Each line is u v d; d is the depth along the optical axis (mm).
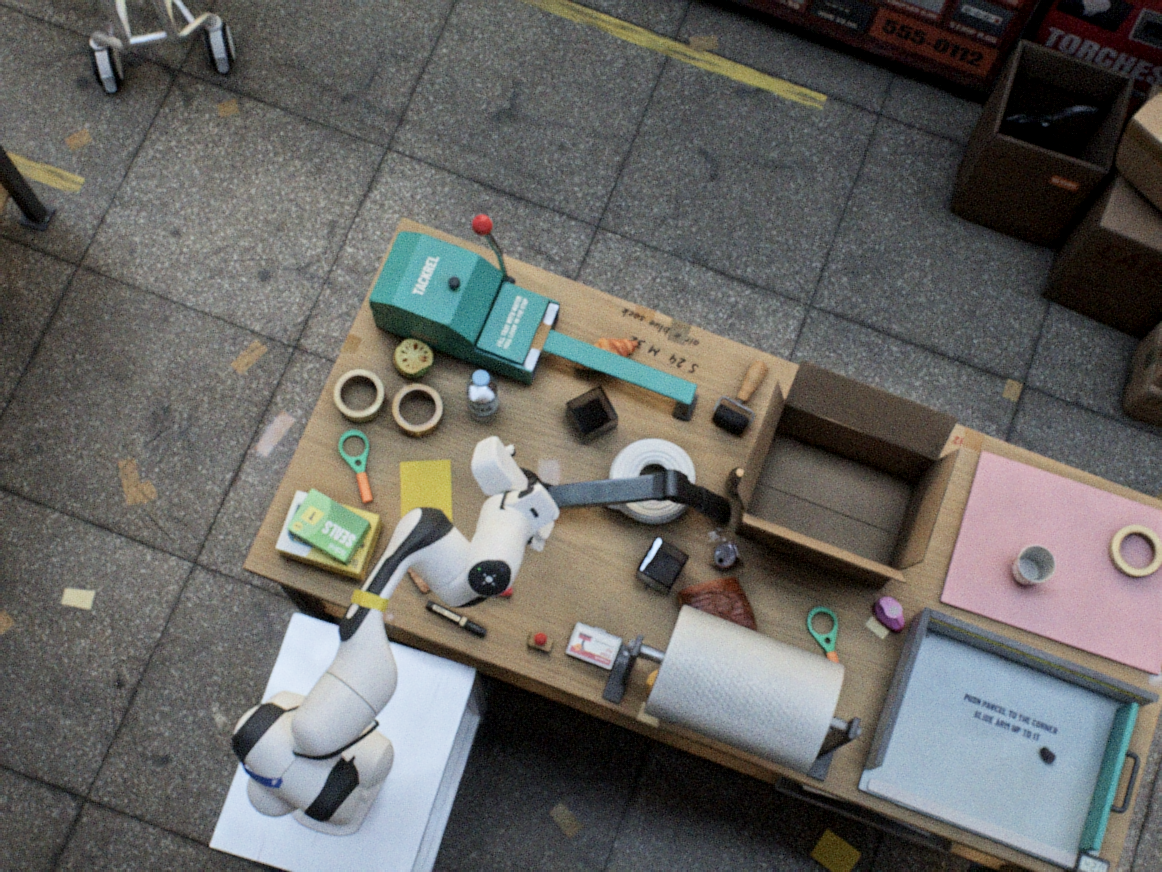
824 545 3199
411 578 3356
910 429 3270
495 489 2865
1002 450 3522
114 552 4175
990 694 3361
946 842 3917
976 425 4432
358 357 3480
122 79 4512
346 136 4540
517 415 3469
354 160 4521
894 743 3319
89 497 4209
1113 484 3518
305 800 2690
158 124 4510
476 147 4558
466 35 4652
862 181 4611
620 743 4129
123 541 4184
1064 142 4595
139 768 4031
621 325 3541
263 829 3327
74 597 4135
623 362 3420
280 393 4322
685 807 4097
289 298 4397
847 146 4638
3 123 4479
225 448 4270
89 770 4022
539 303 3417
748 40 4710
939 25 4402
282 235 4445
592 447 3461
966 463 3509
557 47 4661
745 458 3477
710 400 3508
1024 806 3302
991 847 3287
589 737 4128
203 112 4530
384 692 2685
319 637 3442
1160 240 4074
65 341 4320
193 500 4226
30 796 3995
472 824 4049
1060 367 4496
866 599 3410
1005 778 3315
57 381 4289
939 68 4592
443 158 4541
